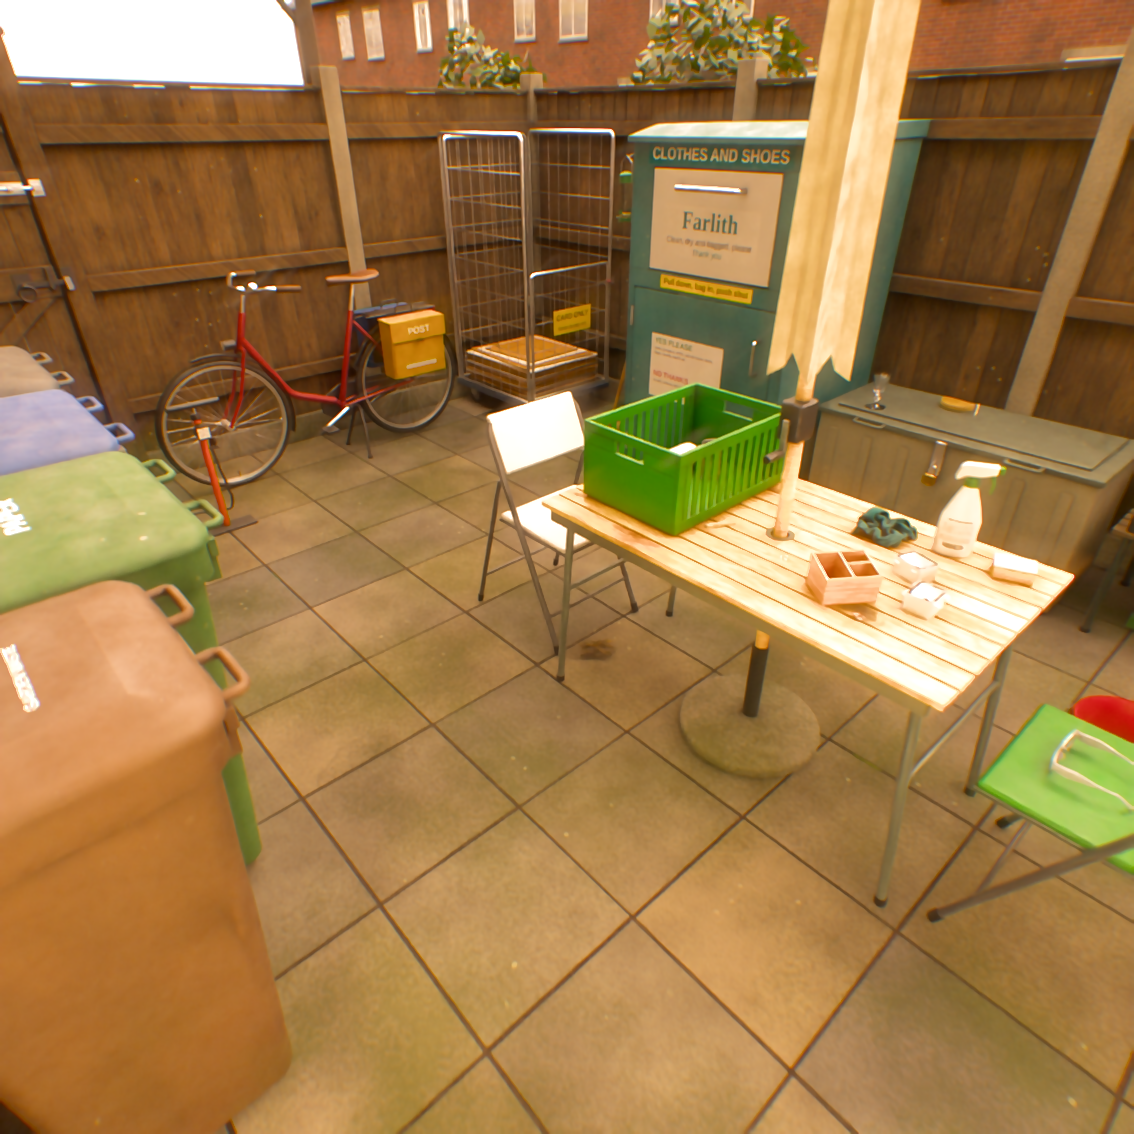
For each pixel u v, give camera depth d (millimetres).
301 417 4438
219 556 3321
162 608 1437
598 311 4746
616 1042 1575
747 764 2178
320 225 4114
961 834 2018
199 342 3932
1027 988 1671
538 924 1801
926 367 3445
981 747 2048
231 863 1148
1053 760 1591
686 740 2303
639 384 3676
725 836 2014
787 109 3508
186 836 1061
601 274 4765
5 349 2479
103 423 3757
